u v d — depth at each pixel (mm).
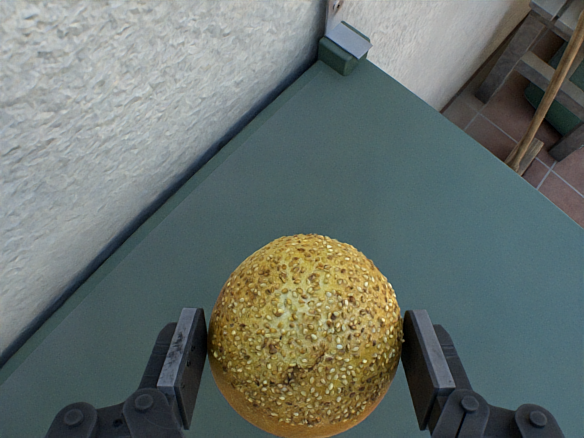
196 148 287
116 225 272
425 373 123
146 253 274
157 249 275
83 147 198
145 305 264
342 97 310
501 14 964
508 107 1324
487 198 288
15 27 129
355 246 277
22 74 143
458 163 295
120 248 275
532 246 277
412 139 300
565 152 1212
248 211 283
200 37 210
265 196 287
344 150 297
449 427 102
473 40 896
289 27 271
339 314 130
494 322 262
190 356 128
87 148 200
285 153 296
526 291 268
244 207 284
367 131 302
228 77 257
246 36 241
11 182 174
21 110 154
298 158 295
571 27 873
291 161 294
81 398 247
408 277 271
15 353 254
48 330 259
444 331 141
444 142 300
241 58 254
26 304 245
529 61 1086
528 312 264
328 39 302
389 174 292
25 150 169
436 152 298
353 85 313
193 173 309
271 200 286
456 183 291
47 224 214
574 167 1263
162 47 194
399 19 426
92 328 260
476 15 730
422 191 289
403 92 312
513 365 254
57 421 100
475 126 1301
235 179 290
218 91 260
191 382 129
